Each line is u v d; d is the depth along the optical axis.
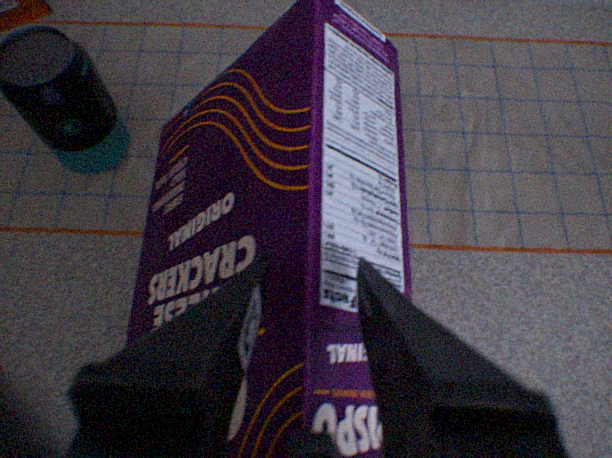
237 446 0.174
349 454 0.163
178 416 0.108
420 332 0.127
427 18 0.460
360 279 0.170
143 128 0.401
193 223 0.244
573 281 0.361
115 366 0.104
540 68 0.440
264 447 0.163
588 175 0.397
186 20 0.450
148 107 0.409
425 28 0.455
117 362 0.105
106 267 0.354
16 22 0.434
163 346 0.111
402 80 0.429
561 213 0.382
